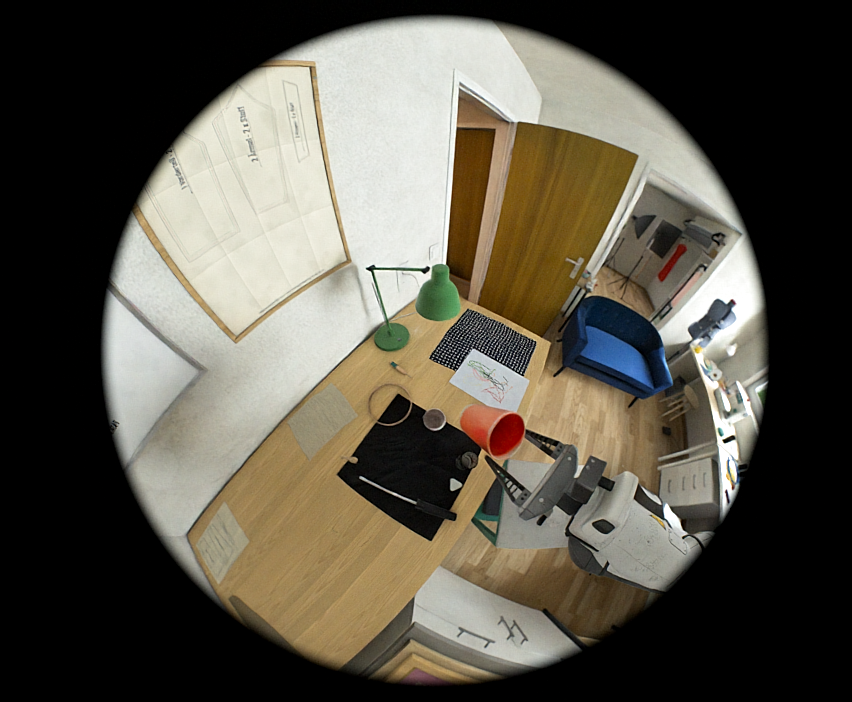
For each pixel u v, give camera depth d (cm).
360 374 76.3
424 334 90.5
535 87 65.5
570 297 219.1
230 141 13.2
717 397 77.1
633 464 118.8
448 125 50.9
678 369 152.6
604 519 11.2
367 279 70.6
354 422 64.3
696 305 103.9
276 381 54.2
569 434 144.2
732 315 60.1
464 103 99.3
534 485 65.0
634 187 92.8
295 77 11.9
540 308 178.5
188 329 24.1
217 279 26.4
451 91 38.8
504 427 31.0
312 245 43.9
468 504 49.5
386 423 64.8
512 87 54.0
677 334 136.6
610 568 12.8
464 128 124.4
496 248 166.4
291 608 21.3
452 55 25.4
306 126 22.2
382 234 64.0
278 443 55.8
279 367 53.4
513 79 49.2
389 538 42.1
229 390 38.9
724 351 90.4
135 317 11.9
